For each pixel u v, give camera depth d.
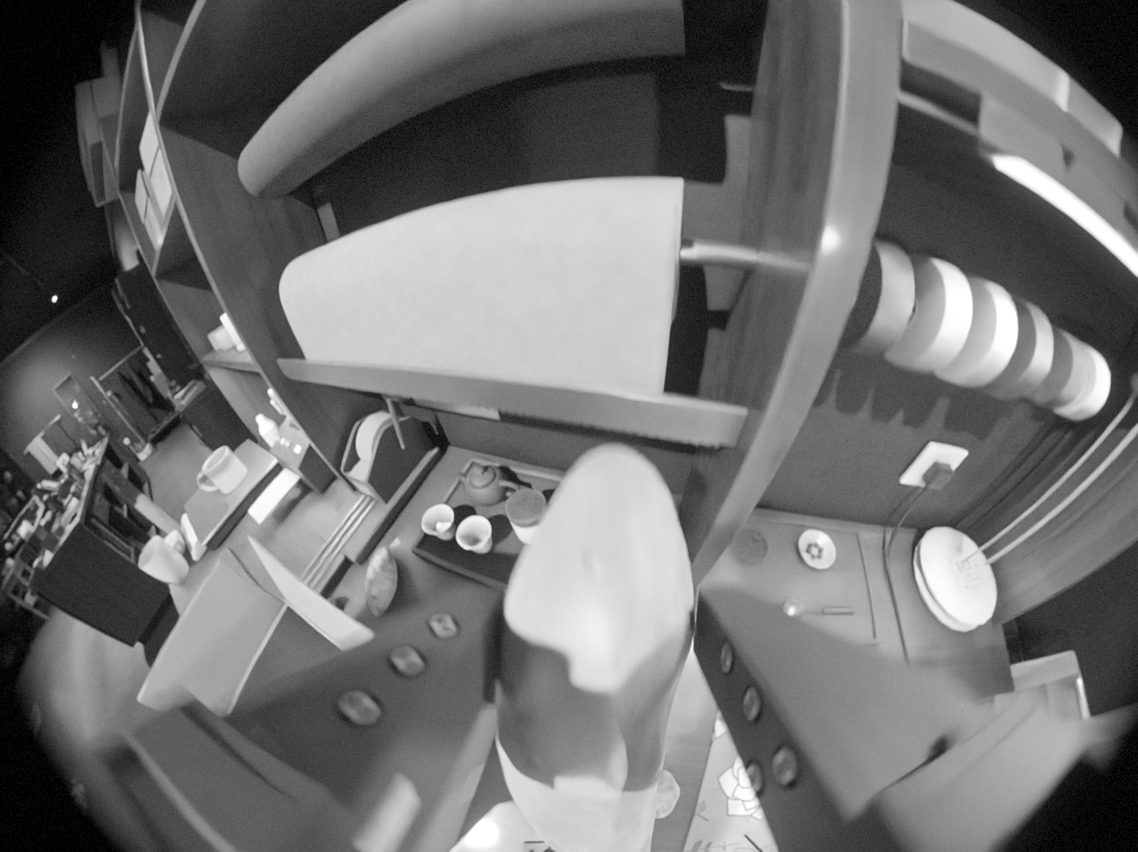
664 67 0.150
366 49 0.092
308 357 0.343
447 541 0.459
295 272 0.264
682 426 0.196
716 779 0.199
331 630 0.199
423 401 0.561
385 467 0.481
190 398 1.121
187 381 1.301
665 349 0.193
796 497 0.432
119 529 0.803
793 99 0.077
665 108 0.177
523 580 0.073
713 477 0.252
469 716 0.051
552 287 0.189
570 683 0.056
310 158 0.175
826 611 0.308
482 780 0.214
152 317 0.927
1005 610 0.187
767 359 0.143
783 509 0.460
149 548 0.292
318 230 0.339
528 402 0.226
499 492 0.490
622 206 0.155
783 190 0.112
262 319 0.299
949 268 0.099
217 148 0.143
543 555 0.073
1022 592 0.167
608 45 0.102
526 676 0.058
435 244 0.195
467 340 0.238
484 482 0.480
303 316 0.289
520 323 0.214
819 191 0.075
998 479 0.246
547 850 0.148
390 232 0.210
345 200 0.306
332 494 0.548
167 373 1.466
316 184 0.291
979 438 0.234
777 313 0.130
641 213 0.152
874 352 0.142
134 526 0.936
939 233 0.145
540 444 0.540
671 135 0.193
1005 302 0.082
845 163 0.059
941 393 0.234
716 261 0.185
